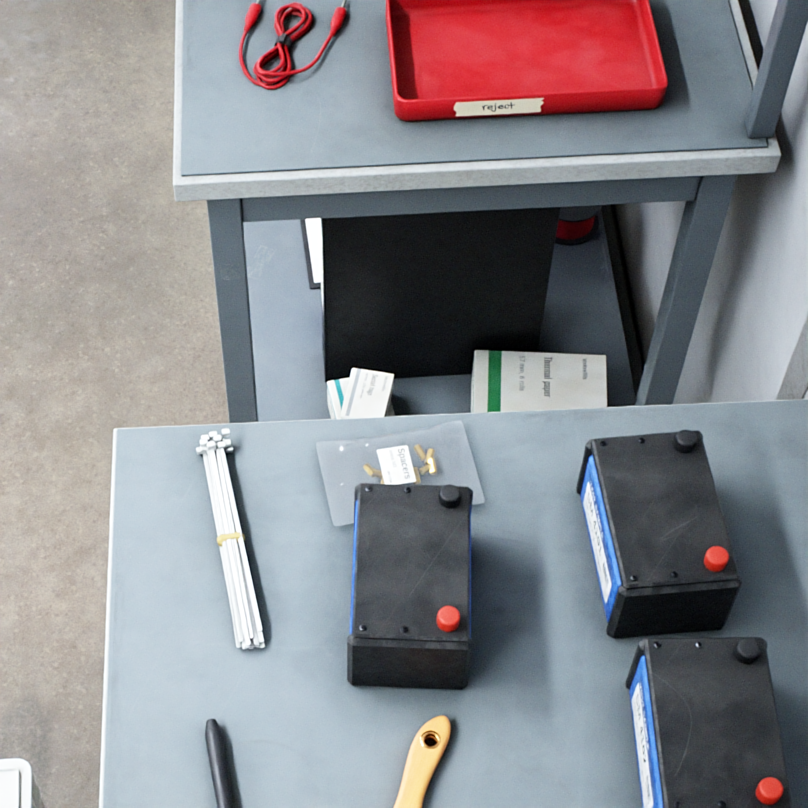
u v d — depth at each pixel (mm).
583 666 1256
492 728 1234
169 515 1361
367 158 1570
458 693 1252
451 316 2044
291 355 2187
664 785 1116
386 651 1206
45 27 2893
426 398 2131
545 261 1959
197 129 1610
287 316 2224
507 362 2071
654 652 1171
